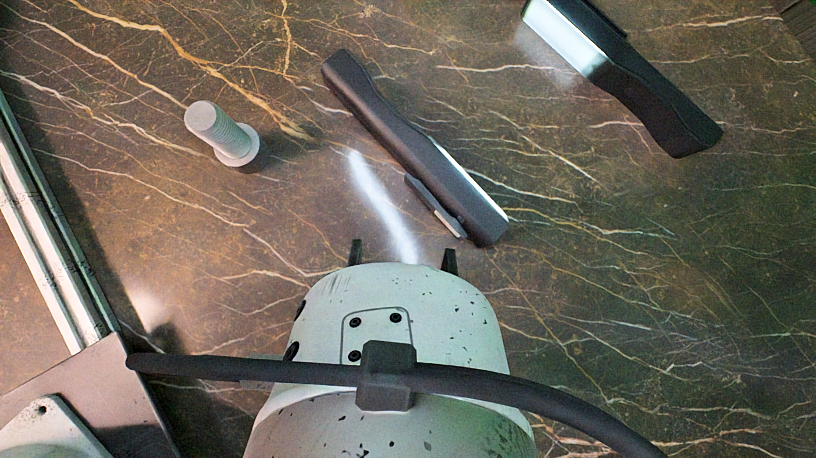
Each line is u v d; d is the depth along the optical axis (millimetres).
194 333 246
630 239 263
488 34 278
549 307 255
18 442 205
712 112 276
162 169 258
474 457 71
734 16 287
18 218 232
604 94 275
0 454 194
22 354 241
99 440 212
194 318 247
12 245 249
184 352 244
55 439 207
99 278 248
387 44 275
